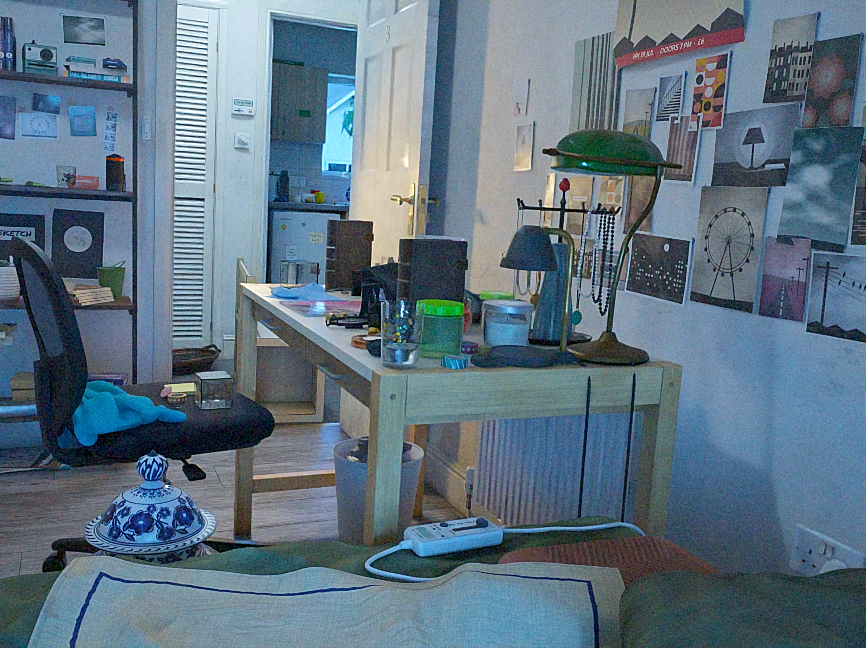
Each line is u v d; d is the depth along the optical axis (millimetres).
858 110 1374
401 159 2940
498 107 2531
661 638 664
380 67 3142
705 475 1709
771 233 1545
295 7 4722
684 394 1766
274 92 6631
